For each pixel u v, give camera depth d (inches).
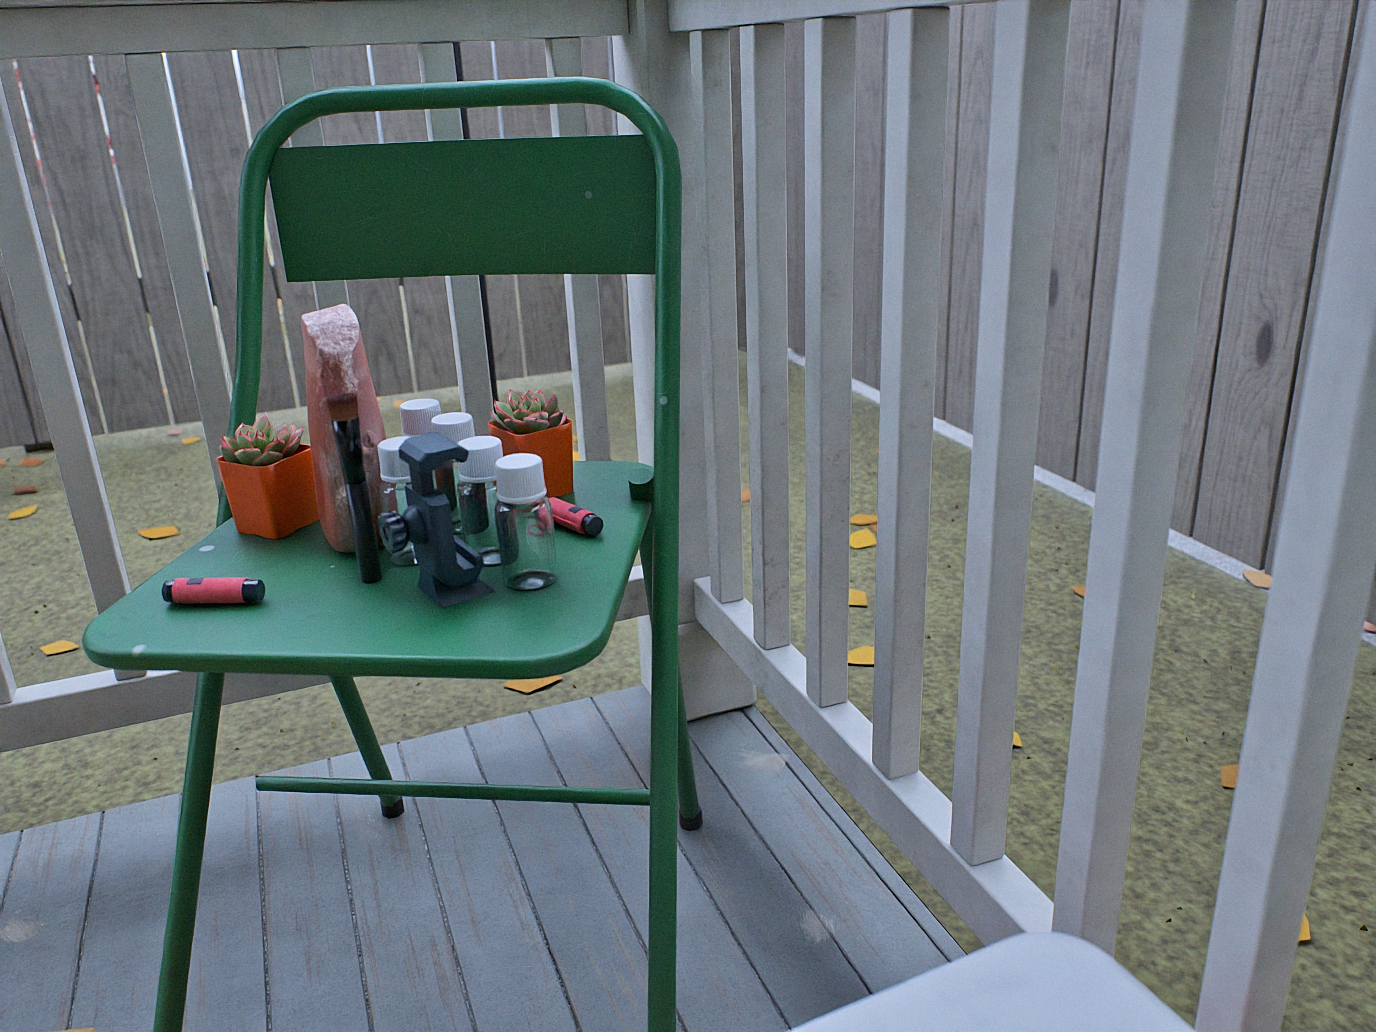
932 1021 21.57
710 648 56.28
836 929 43.55
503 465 30.23
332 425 30.56
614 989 41.19
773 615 47.56
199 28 40.89
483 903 45.74
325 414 32.50
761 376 43.51
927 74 30.66
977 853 34.69
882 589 37.08
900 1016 21.72
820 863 47.13
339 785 39.97
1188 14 21.51
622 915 44.74
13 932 45.30
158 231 101.10
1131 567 25.94
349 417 30.34
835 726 42.47
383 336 111.40
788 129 115.83
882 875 46.29
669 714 35.41
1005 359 28.78
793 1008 40.04
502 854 48.54
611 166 38.88
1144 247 23.56
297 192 40.42
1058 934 23.68
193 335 44.41
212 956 43.59
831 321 38.02
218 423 45.87
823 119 35.49
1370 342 19.12
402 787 39.68
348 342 32.45
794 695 45.46
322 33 42.37
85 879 48.16
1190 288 23.78
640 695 60.24
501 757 55.34
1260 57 61.96
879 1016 21.74
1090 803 28.60
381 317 110.71
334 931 44.60
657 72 46.18
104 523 45.58
